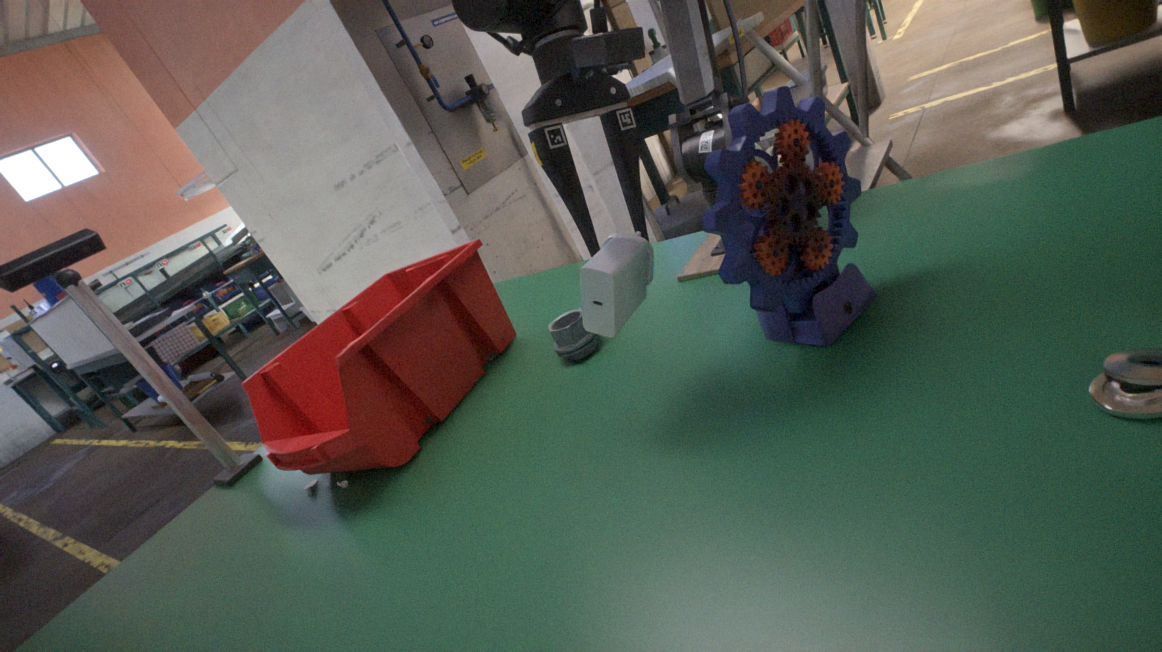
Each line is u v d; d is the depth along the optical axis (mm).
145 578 796
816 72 1418
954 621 304
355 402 675
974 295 515
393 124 1912
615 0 4505
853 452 428
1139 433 344
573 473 560
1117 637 268
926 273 575
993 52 3902
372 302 941
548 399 708
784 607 352
